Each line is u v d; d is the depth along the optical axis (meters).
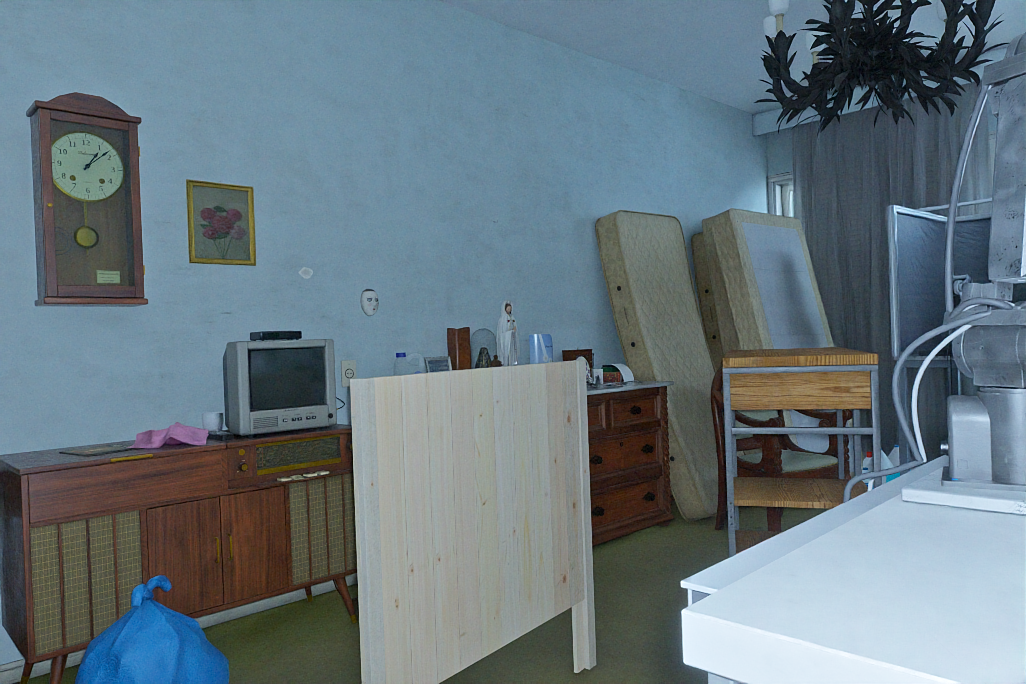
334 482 2.781
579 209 4.420
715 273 4.984
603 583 3.204
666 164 5.042
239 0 3.013
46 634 2.136
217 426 2.802
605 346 4.561
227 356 2.651
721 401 3.933
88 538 2.210
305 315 3.187
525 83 4.129
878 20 2.875
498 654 2.520
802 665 0.374
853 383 2.505
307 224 3.201
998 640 0.367
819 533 0.580
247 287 3.013
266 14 3.092
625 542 3.826
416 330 3.586
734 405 2.623
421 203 3.621
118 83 2.696
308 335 3.194
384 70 3.489
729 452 2.608
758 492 2.732
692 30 4.198
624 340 4.374
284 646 2.654
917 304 4.348
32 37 2.515
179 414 2.821
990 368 0.662
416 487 1.783
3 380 2.440
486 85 3.929
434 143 3.683
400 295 3.526
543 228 4.205
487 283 3.906
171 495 2.374
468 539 1.930
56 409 2.542
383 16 3.491
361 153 3.394
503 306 3.839
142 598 2.004
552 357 4.106
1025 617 0.394
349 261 3.340
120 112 2.571
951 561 0.491
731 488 2.609
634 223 4.474
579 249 4.413
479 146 3.887
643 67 4.751
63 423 2.556
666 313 4.504
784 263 4.935
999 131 0.674
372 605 1.656
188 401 2.844
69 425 2.568
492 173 3.946
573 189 4.387
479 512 1.968
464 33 3.831
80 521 2.201
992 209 0.677
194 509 2.421
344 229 3.325
